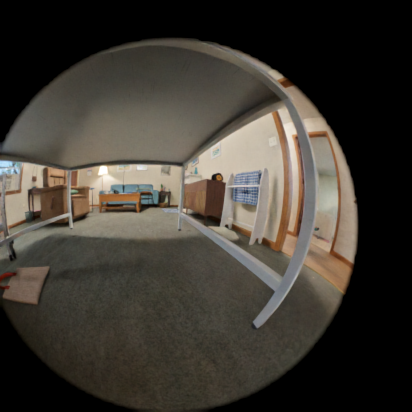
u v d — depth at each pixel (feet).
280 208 2.619
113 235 3.612
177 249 2.951
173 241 3.473
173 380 0.307
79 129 1.104
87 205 5.841
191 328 0.924
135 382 0.240
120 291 1.408
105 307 1.068
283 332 0.445
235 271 1.976
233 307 1.150
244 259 1.186
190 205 7.248
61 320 0.591
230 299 1.304
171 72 0.371
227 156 5.280
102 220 5.646
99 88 0.410
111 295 1.295
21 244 1.534
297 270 0.479
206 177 8.133
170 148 2.588
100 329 0.741
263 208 3.056
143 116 1.210
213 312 1.125
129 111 1.033
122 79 0.388
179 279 1.811
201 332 0.859
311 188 0.355
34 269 1.033
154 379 0.309
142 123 1.413
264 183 2.834
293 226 4.382
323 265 1.102
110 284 1.505
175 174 14.369
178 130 1.667
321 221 3.674
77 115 0.726
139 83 0.509
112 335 0.719
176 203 15.398
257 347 0.459
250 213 4.129
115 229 4.267
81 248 2.441
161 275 1.895
